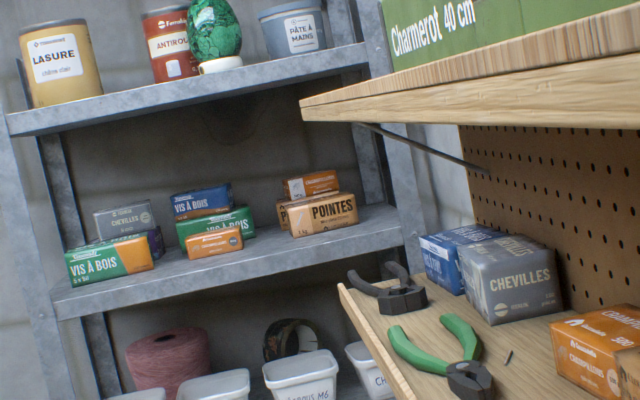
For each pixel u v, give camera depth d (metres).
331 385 1.356
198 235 1.395
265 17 1.374
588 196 0.604
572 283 0.675
